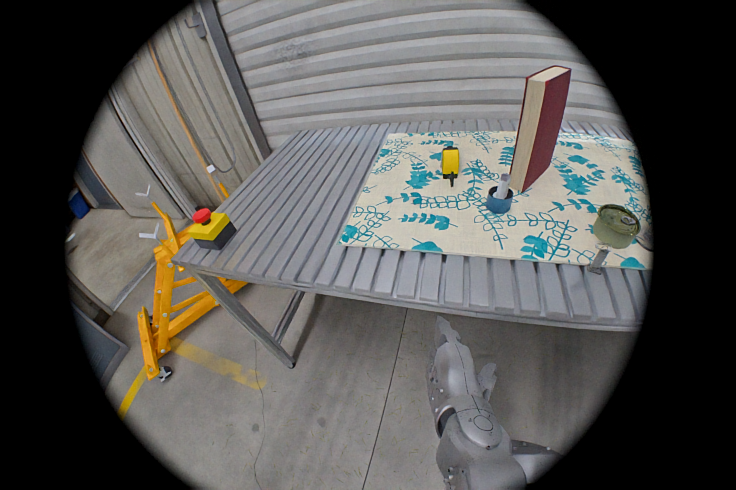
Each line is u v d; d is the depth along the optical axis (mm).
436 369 293
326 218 575
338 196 629
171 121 1514
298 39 936
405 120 1043
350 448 838
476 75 849
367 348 1092
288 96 1127
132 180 1984
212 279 663
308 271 470
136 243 2084
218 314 1367
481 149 663
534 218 456
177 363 1188
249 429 930
